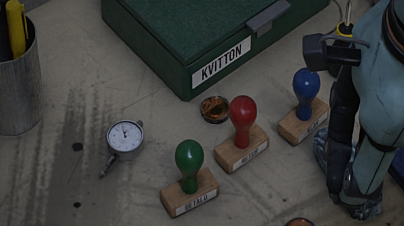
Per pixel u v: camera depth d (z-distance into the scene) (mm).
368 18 940
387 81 894
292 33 1368
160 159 1242
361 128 1020
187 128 1271
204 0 1309
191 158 1151
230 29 1279
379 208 1190
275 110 1289
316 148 1230
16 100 1230
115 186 1218
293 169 1234
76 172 1230
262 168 1235
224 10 1298
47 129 1270
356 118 1281
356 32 951
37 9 1394
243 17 1291
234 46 1299
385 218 1192
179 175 1228
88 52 1347
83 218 1191
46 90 1308
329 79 1320
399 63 885
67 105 1293
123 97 1301
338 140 1010
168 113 1285
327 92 1307
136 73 1325
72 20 1382
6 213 1195
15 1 1181
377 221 1190
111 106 1292
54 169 1233
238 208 1200
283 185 1220
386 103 893
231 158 1221
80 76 1322
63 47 1352
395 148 940
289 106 1293
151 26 1282
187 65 1259
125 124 1255
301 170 1233
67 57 1342
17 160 1241
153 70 1322
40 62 1336
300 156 1246
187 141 1162
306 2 1357
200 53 1261
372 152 939
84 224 1186
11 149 1251
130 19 1315
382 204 1204
